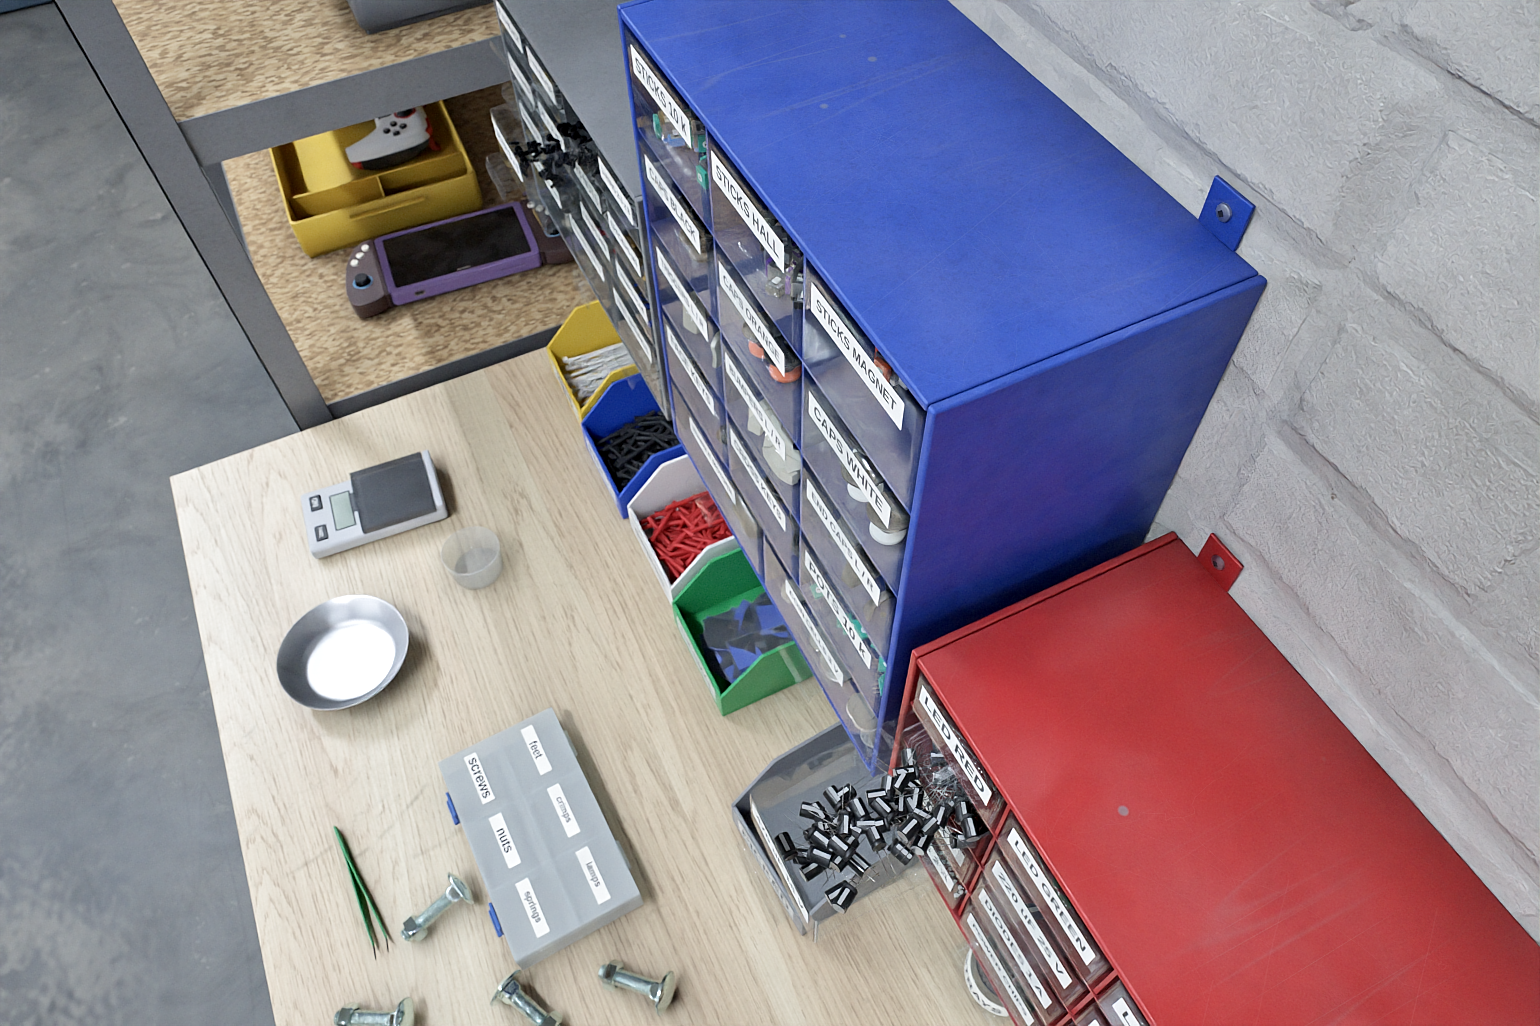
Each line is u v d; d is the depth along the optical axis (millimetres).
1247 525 480
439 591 987
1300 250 395
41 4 3382
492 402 1124
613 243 775
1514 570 362
